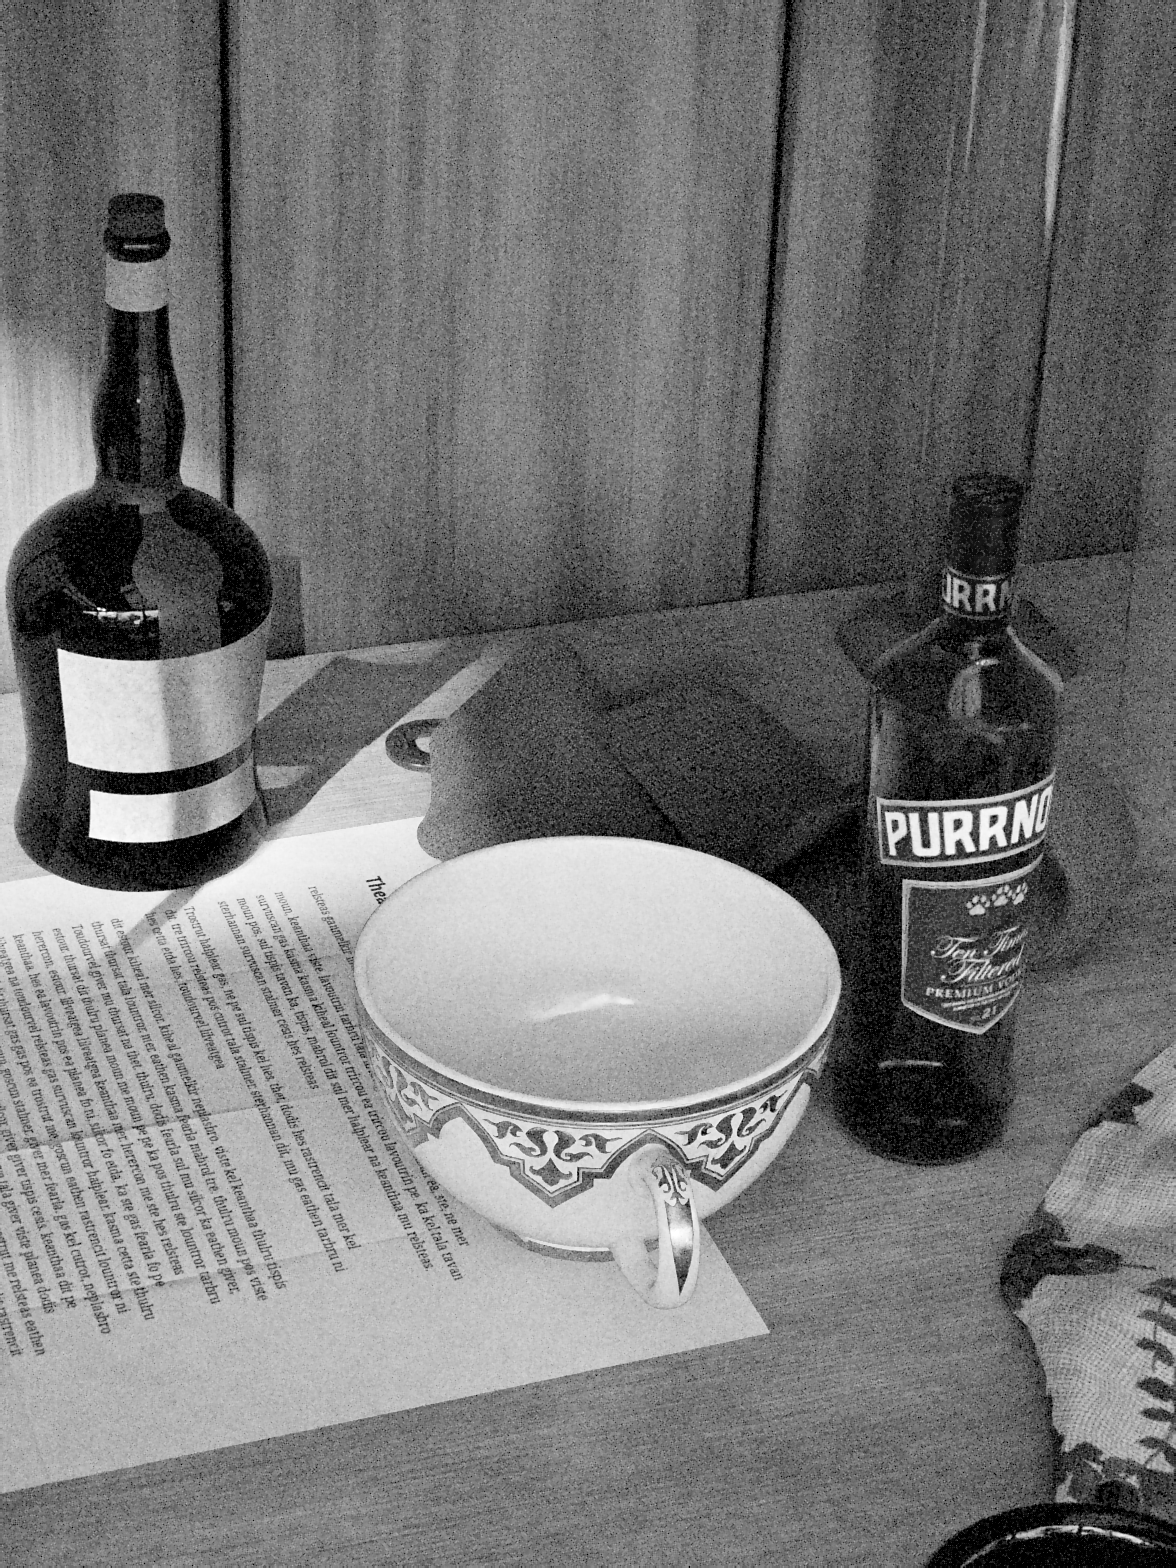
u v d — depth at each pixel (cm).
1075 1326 72.7
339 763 93.0
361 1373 72.7
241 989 84.1
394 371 94.7
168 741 85.3
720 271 96.2
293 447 94.9
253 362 93.3
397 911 76.8
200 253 91.3
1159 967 86.3
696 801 88.5
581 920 79.7
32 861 88.5
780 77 94.1
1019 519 72.8
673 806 88.0
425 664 97.5
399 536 97.2
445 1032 78.6
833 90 94.6
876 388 99.7
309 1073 81.4
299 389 94.1
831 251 97.1
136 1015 83.1
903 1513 69.9
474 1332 74.0
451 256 93.5
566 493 98.2
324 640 98.1
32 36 87.1
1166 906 88.6
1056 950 84.6
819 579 102.3
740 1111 71.8
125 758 85.4
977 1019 77.4
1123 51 96.8
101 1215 76.8
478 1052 79.1
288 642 97.8
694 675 97.5
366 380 94.6
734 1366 73.4
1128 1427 70.8
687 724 90.3
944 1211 78.0
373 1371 72.8
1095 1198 78.2
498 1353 73.4
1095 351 101.3
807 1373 73.3
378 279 93.2
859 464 100.7
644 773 88.4
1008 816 74.7
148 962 84.9
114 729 85.0
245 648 85.3
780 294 97.3
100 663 83.9
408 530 97.2
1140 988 85.5
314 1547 68.5
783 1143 74.4
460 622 99.2
